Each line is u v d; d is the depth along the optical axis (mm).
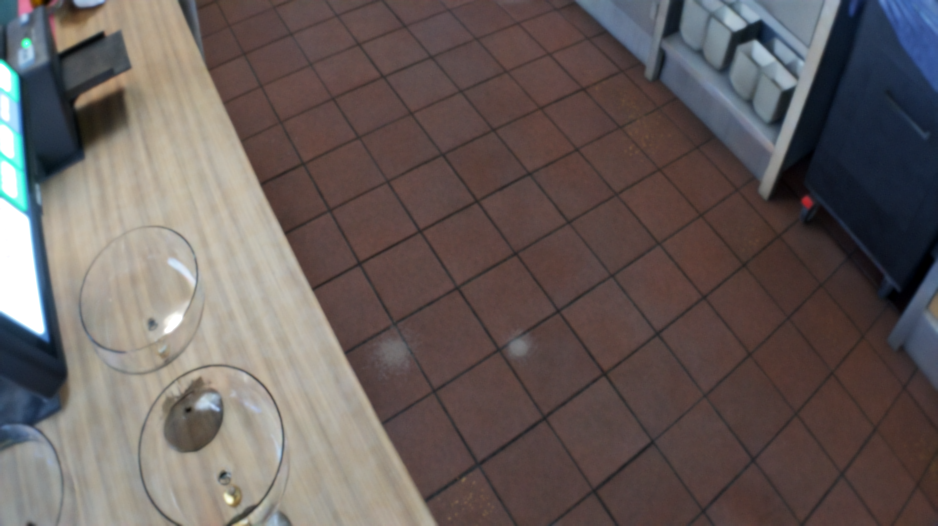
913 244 1709
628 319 1844
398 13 2598
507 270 1914
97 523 524
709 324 1850
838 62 1891
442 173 2112
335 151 2139
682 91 2389
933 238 1643
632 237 2014
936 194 1584
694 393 1721
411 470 1562
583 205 2074
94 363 616
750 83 2101
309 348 650
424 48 2480
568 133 2255
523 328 1808
